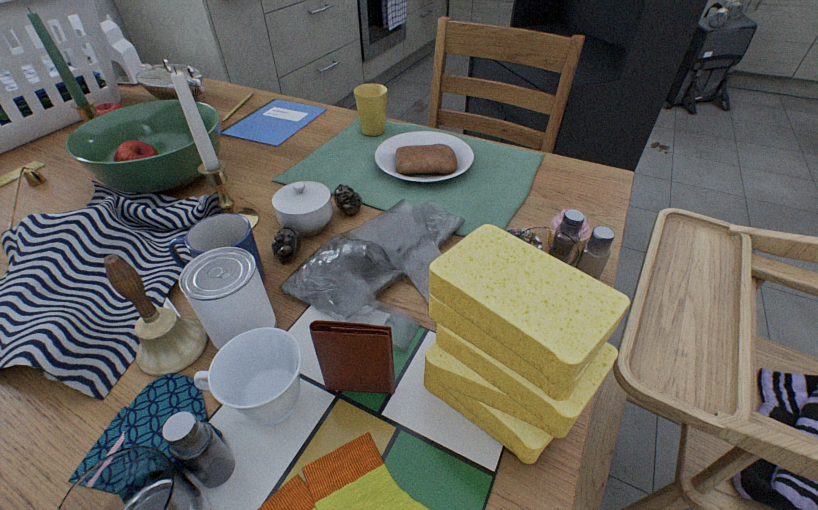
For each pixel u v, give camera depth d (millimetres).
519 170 803
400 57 3146
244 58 1866
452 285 333
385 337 385
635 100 1237
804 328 1425
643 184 2099
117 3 1837
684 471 572
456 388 391
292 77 2176
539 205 722
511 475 396
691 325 534
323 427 431
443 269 344
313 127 958
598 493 761
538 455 378
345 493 382
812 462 391
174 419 338
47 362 437
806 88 2873
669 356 500
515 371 339
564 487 388
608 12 1400
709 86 2752
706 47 2531
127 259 592
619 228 673
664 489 599
